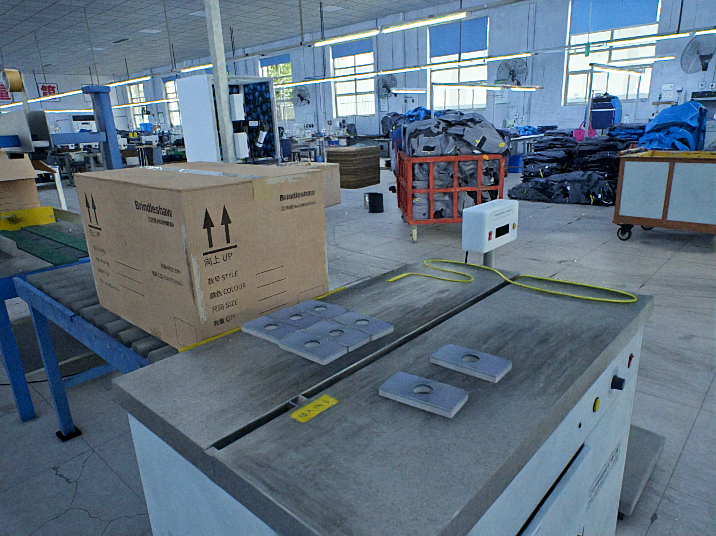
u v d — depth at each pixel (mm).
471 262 4022
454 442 606
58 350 2320
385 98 14387
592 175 6204
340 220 5985
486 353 829
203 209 1042
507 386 726
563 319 950
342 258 4317
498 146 4417
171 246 1086
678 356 2357
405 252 4416
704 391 2059
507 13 12127
